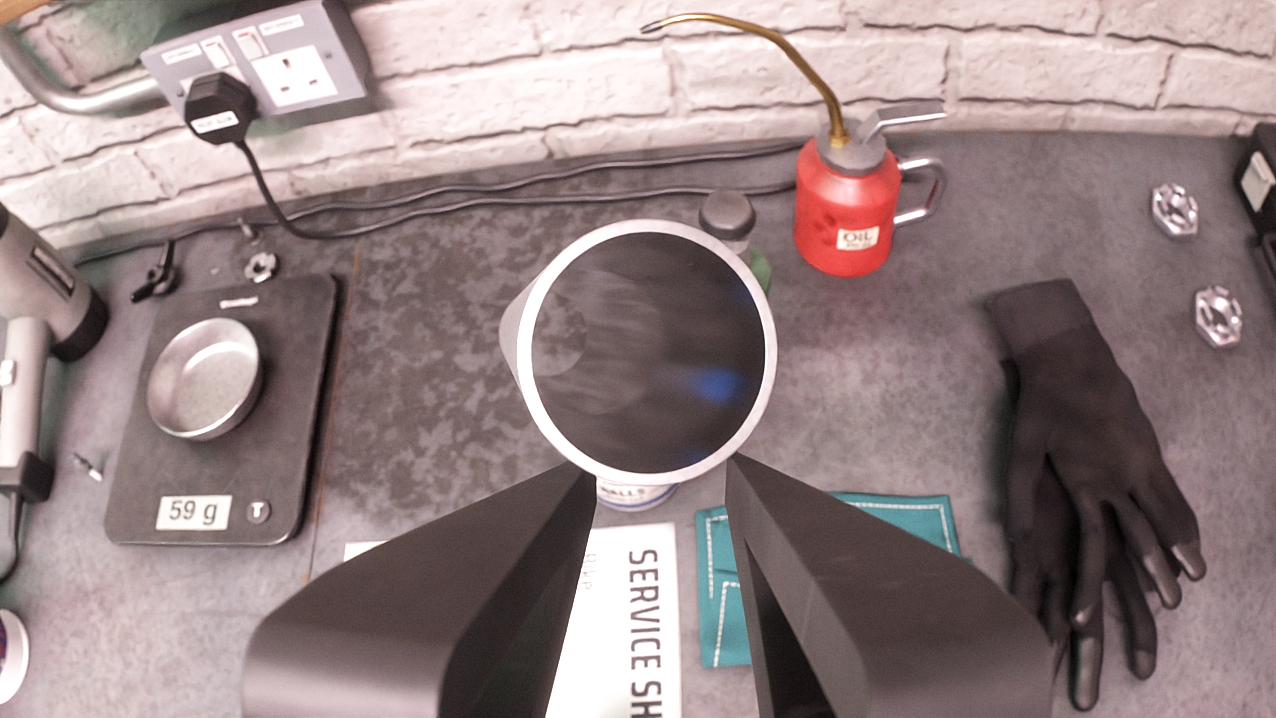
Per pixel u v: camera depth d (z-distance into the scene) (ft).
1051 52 1.662
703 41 1.851
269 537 1.816
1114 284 1.623
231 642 1.780
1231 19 1.353
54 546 2.033
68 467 2.149
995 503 1.493
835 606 0.250
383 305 2.123
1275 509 1.234
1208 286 1.531
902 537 0.298
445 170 2.315
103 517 2.035
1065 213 1.748
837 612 0.245
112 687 1.792
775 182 2.009
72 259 2.583
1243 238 1.547
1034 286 1.522
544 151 2.227
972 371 1.639
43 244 2.101
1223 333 1.418
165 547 1.943
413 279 2.139
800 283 1.855
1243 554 1.229
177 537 1.877
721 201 1.334
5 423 2.053
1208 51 1.476
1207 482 1.336
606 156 2.183
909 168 1.647
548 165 2.216
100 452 2.142
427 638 0.249
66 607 1.932
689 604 1.581
